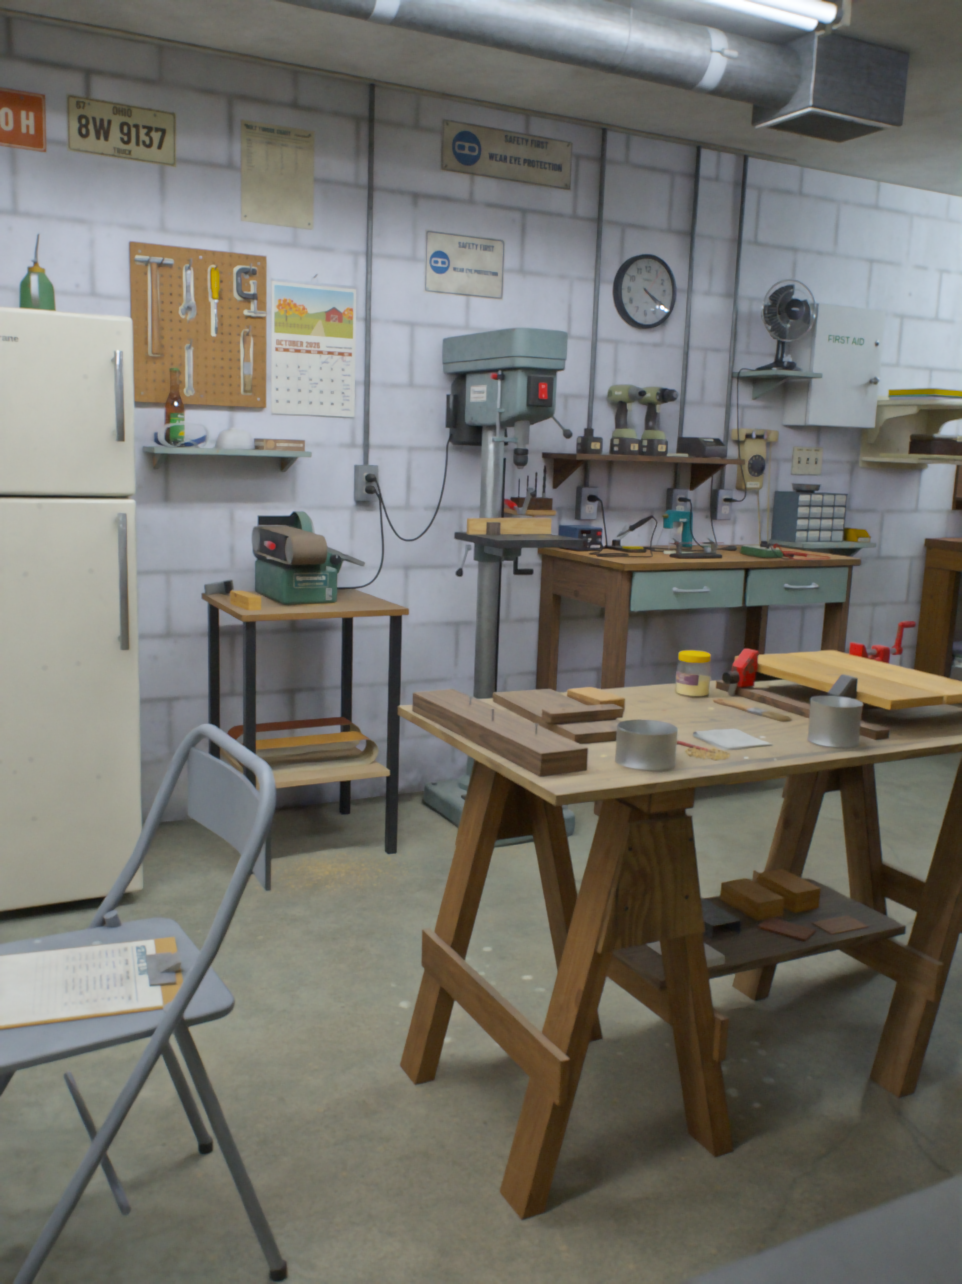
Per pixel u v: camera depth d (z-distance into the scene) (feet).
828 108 9.859
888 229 15.165
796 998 8.632
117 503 9.192
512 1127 6.874
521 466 11.569
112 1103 6.971
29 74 10.232
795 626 15.652
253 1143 6.628
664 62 9.271
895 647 8.500
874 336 14.737
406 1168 6.451
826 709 6.543
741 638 15.244
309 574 10.837
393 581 12.755
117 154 10.676
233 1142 5.313
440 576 13.014
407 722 13.150
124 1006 5.147
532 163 12.630
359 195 11.806
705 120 12.466
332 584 10.964
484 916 9.919
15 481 8.812
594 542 13.131
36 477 8.876
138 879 9.821
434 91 11.782
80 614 9.210
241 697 12.177
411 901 10.184
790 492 14.762
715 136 13.087
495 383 11.513
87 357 8.893
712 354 14.210
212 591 11.288
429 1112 6.997
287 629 12.280
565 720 6.637
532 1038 6.179
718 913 7.490
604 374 13.542
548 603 13.440
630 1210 6.164
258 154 11.258
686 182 13.595
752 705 7.577
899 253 15.328
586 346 13.362
